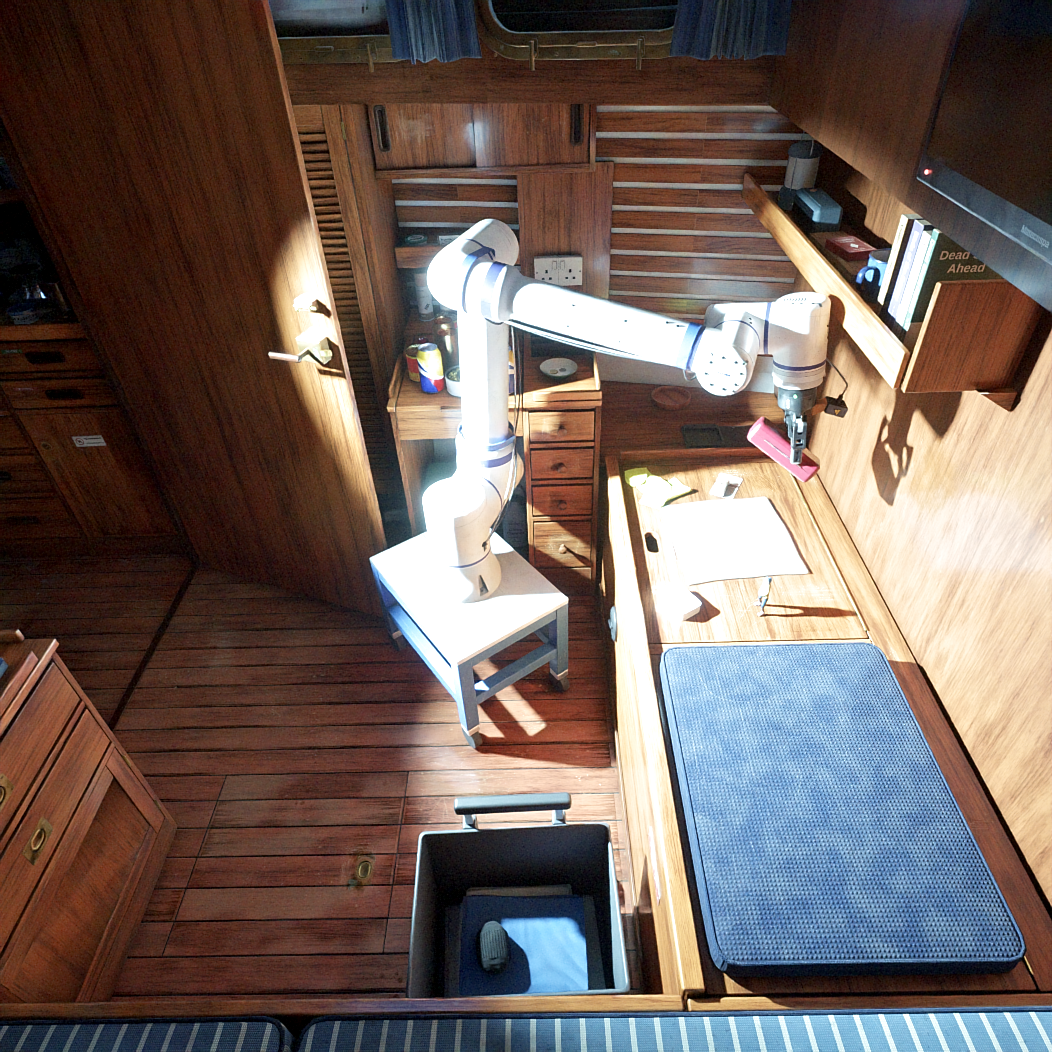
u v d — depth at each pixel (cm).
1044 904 111.7
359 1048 96.7
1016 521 115.8
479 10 140.2
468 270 140.2
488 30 142.2
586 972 137.9
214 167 154.1
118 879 159.0
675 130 194.6
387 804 186.8
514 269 141.4
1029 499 112.5
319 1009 103.0
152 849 172.0
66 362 216.0
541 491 213.6
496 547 205.1
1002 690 120.6
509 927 143.8
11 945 126.6
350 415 184.5
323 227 190.6
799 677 139.6
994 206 62.0
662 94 144.4
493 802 138.5
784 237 166.3
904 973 103.4
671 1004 101.9
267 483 215.4
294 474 207.9
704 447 208.7
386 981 155.1
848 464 178.9
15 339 208.7
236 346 184.8
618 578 181.6
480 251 144.8
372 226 190.6
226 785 192.6
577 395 191.5
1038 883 112.9
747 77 139.5
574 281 221.0
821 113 115.1
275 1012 102.9
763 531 180.3
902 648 150.6
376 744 200.6
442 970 150.7
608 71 143.8
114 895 157.4
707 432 214.9
